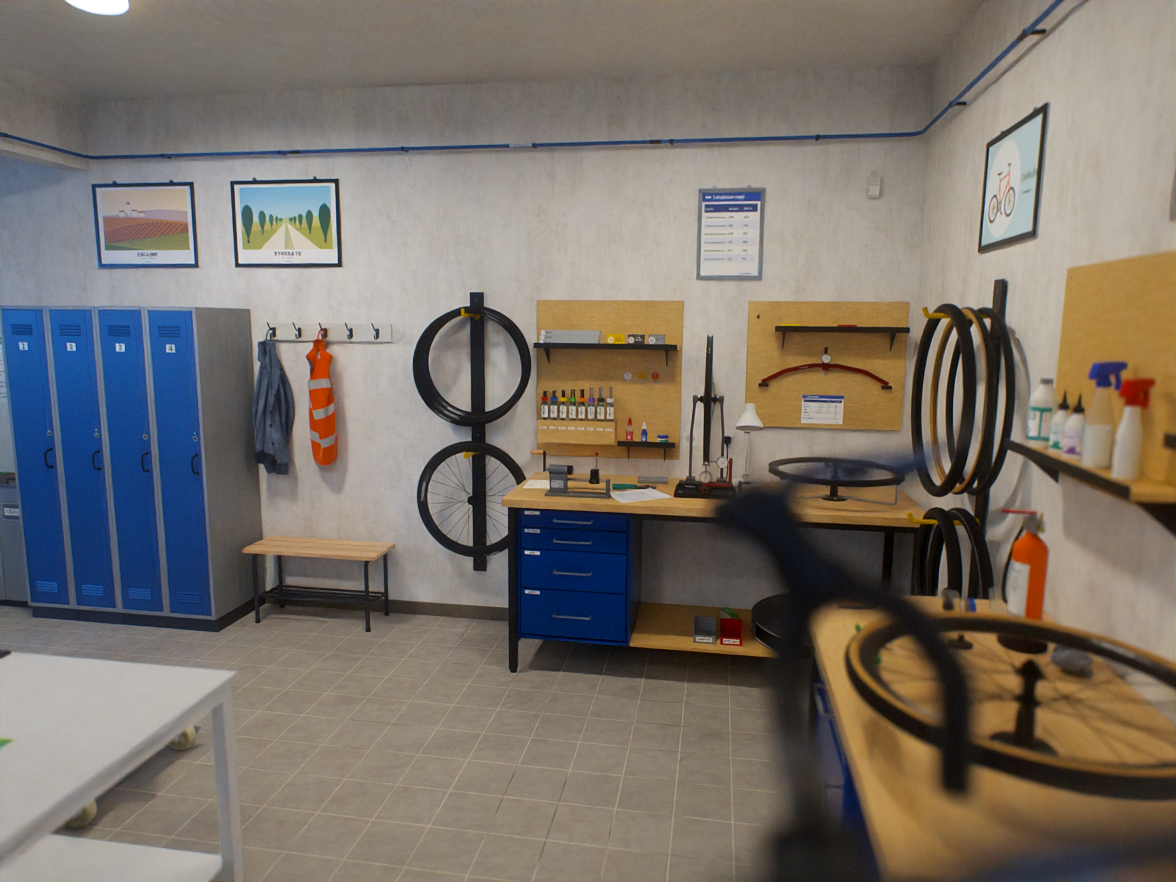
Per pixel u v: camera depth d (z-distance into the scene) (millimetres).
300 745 3152
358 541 4529
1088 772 1173
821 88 3817
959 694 554
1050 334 2310
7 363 4240
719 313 4054
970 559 2890
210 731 3253
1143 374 1764
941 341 2983
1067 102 2248
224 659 3947
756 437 4115
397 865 2460
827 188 3879
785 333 3996
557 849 2543
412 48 3587
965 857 156
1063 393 2169
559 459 4311
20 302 4732
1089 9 2130
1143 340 1769
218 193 4417
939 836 1256
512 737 3230
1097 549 1983
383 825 2655
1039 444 2119
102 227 4560
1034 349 2423
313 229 4347
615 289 4125
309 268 4392
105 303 4637
